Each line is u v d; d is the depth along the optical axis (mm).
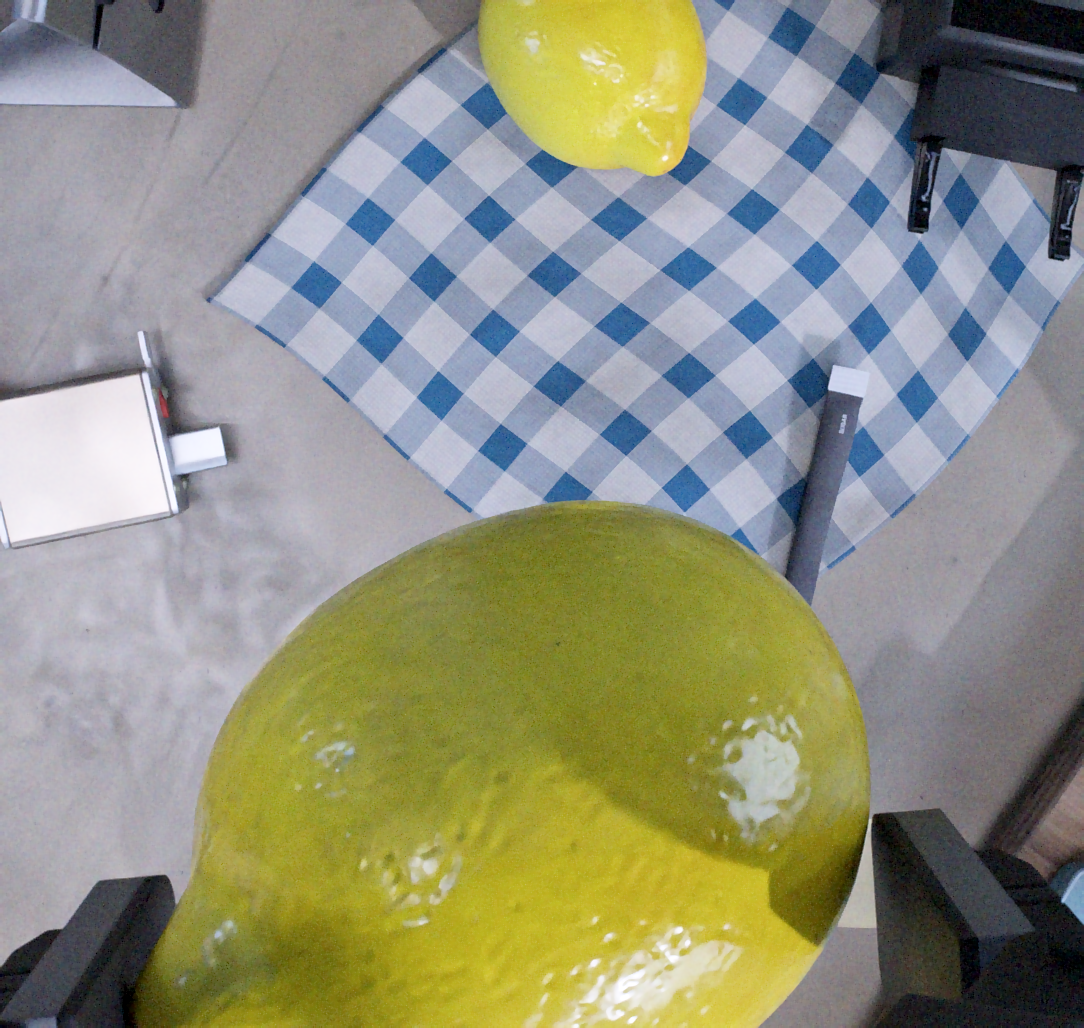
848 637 536
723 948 152
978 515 538
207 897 155
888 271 527
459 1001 145
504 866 144
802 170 524
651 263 521
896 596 537
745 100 521
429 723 148
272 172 508
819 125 523
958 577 539
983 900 147
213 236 507
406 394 514
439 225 513
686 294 523
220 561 513
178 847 517
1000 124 500
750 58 520
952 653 540
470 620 154
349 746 150
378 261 512
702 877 149
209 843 158
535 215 516
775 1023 541
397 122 510
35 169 501
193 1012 149
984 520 539
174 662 514
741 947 153
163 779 516
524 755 146
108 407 478
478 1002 145
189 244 507
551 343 519
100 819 514
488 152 514
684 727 150
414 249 513
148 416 480
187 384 509
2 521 477
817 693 161
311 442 514
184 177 505
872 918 542
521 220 516
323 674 156
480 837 145
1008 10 472
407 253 513
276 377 512
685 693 151
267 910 150
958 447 535
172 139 504
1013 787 545
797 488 529
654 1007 150
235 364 510
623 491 524
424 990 145
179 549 512
